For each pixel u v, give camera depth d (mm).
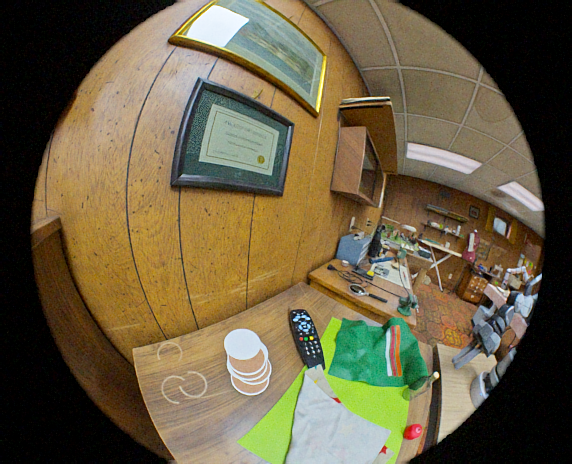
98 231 100
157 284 208
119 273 141
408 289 573
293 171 406
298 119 349
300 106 334
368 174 635
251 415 112
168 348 187
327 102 412
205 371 176
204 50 95
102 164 80
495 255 855
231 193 288
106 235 115
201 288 292
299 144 387
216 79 157
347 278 650
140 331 172
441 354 182
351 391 165
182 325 264
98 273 102
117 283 137
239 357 197
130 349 139
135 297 169
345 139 512
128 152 112
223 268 327
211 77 148
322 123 432
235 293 378
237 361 192
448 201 1785
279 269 502
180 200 214
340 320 392
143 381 81
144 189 157
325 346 293
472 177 886
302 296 496
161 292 216
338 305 465
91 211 83
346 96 496
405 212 2539
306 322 342
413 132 978
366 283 618
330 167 557
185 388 121
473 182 959
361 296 512
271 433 80
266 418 110
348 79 465
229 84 181
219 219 286
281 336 316
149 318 194
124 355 118
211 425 69
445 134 661
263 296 480
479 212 1207
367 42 236
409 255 1183
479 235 1242
